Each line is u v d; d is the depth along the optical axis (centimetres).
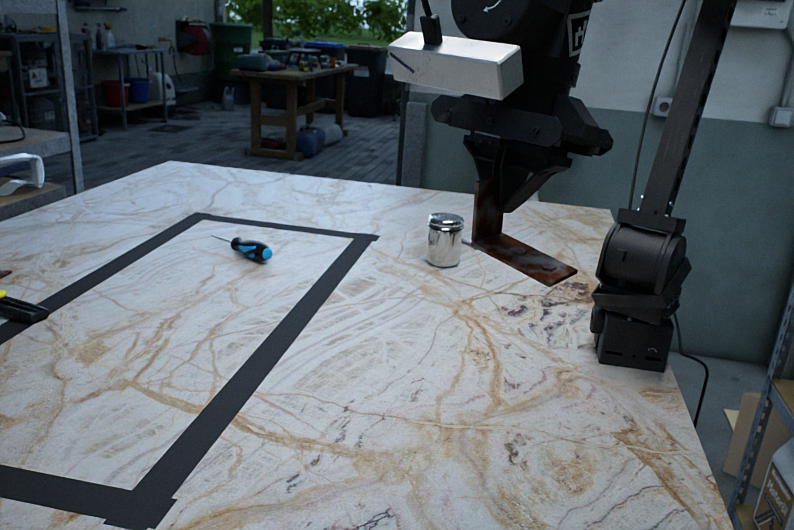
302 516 59.0
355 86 907.1
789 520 161.0
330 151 679.6
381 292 108.1
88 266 110.3
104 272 108.3
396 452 68.6
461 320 100.0
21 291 99.4
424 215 152.2
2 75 551.4
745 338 289.7
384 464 66.6
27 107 593.9
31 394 74.1
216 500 60.2
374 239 133.4
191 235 128.4
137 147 636.0
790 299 166.4
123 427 69.5
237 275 110.9
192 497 60.4
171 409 73.2
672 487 66.2
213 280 108.2
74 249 117.2
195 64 930.2
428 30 42.3
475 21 43.4
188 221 136.5
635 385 84.9
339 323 96.2
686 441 73.9
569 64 48.0
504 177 51.1
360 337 92.5
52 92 586.3
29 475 61.6
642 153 273.5
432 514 60.3
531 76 48.0
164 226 132.5
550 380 84.7
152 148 636.2
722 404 258.3
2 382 76.0
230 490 61.6
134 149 626.6
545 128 45.5
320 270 115.5
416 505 61.3
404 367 85.4
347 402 76.8
